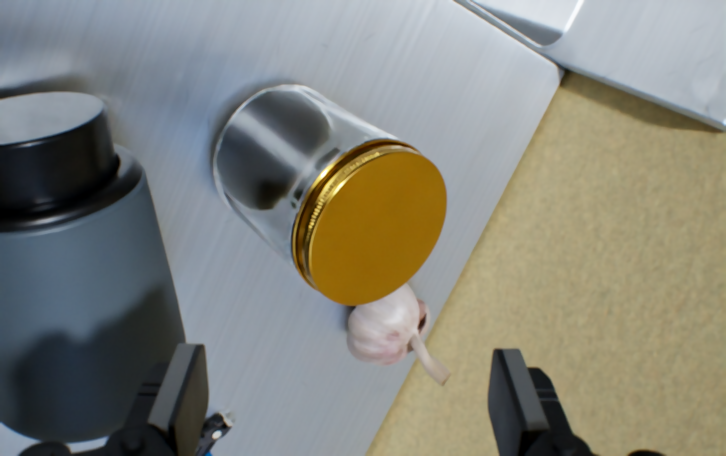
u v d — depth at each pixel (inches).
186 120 12.91
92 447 15.08
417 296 19.19
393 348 17.03
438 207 12.26
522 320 18.40
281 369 17.40
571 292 17.55
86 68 11.43
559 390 17.34
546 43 17.78
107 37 11.40
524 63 17.44
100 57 11.48
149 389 7.19
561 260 17.89
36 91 11.13
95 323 9.92
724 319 14.90
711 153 15.65
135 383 10.66
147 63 11.99
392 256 12.15
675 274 15.80
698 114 15.22
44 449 5.97
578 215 17.75
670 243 16.00
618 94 17.49
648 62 16.22
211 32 12.40
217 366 16.13
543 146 18.80
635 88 16.35
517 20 18.84
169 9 11.78
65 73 11.27
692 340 15.30
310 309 17.03
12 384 10.07
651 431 15.60
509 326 18.65
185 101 12.72
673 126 16.37
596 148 17.69
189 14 12.02
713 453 14.60
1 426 13.53
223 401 16.75
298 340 17.28
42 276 9.35
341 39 14.04
